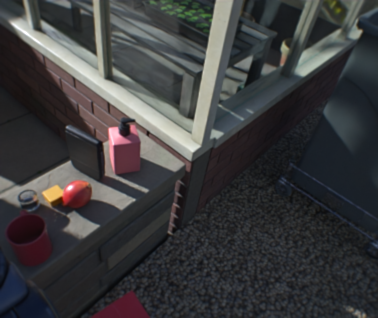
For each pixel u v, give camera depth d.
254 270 1.319
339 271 1.370
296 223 1.515
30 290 0.245
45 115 1.813
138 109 1.186
